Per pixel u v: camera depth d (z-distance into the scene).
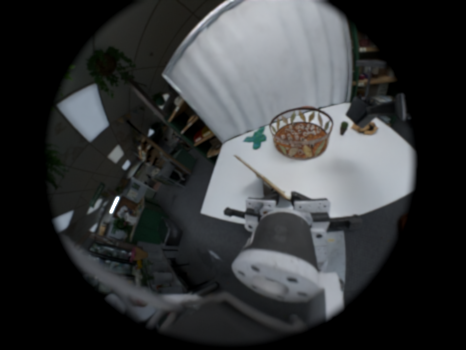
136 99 1.054
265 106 0.544
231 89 0.490
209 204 0.492
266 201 0.094
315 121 0.372
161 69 0.934
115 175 2.027
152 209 1.707
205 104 0.617
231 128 0.792
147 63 0.554
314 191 0.221
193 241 1.074
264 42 0.200
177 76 0.415
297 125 0.440
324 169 0.231
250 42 0.217
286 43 0.164
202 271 0.633
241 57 0.303
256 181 0.414
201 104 0.615
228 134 0.855
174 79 0.435
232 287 0.379
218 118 0.720
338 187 0.161
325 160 0.243
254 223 0.075
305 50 0.152
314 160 0.281
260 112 0.599
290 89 0.383
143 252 0.533
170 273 0.454
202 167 2.552
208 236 1.032
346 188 0.137
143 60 0.447
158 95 1.139
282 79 0.354
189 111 1.308
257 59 0.298
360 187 0.095
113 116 0.721
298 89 0.363
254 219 0.086
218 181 0.581
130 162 3.339
